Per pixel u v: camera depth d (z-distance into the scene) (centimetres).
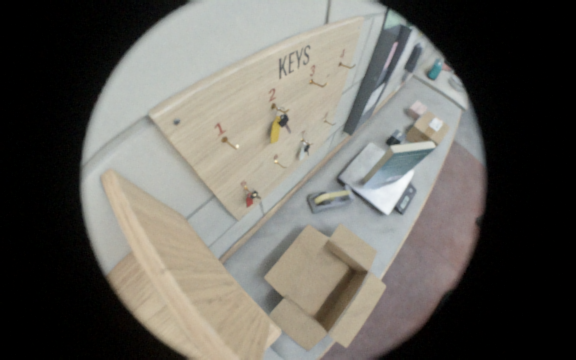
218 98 21.1
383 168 70.6
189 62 17.5
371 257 63.4
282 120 31.7
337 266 71.8
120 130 16.3
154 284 12.2
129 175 20.2
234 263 72.4
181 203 31.5
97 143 15.0
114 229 22.7
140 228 14.3
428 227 167.9
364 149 95.3
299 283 68.8
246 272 70.9
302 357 56.3
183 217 31.9
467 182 193.1
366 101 64.3
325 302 65.4
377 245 76.0
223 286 20.8
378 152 94.5
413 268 150.0
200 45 17.1
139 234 14.0
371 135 106.0
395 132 97.3
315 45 27.3
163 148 21.9
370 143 97.4
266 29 21.4
